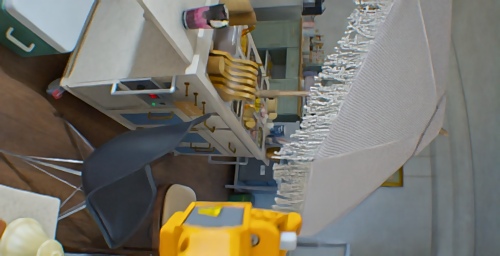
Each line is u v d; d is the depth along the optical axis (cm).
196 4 105.7
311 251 390.2
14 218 31.4
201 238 11.5
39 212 35.4
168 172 254.7
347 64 79.8
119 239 115.6
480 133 335.1
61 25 102.3
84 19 114.1
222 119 146.6
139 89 117.5
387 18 76.9
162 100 131.7
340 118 82.9
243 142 179.3
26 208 33.3
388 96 92.8
